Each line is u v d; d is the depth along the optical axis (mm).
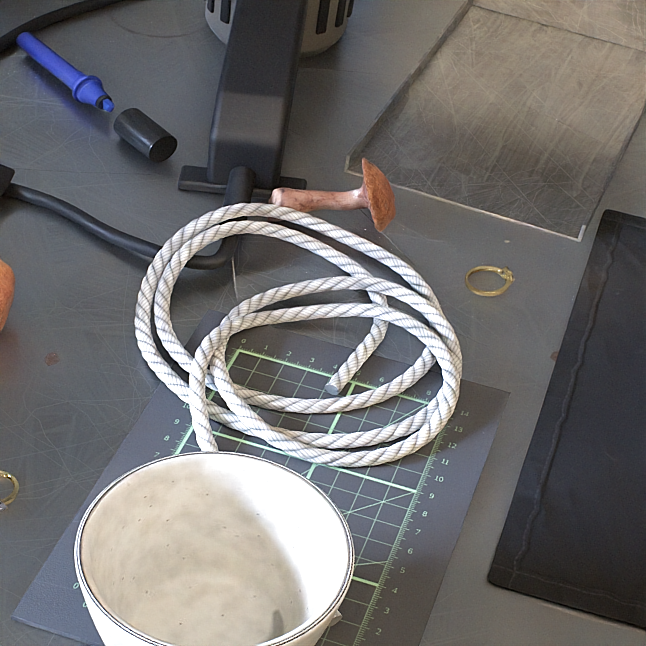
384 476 530
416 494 525
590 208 673
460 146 701
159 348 575
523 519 523
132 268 610
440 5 809
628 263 643
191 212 644
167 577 469
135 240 611
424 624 481
